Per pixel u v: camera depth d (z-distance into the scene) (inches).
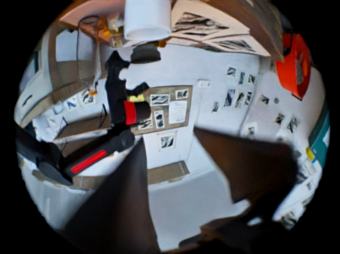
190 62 29.92
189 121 47.76
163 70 29.30
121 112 7.88
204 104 44.16
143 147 2.35
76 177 43.60
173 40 18.65
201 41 17.33
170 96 35.76
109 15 3.32
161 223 60.12
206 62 31.27
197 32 11.89
